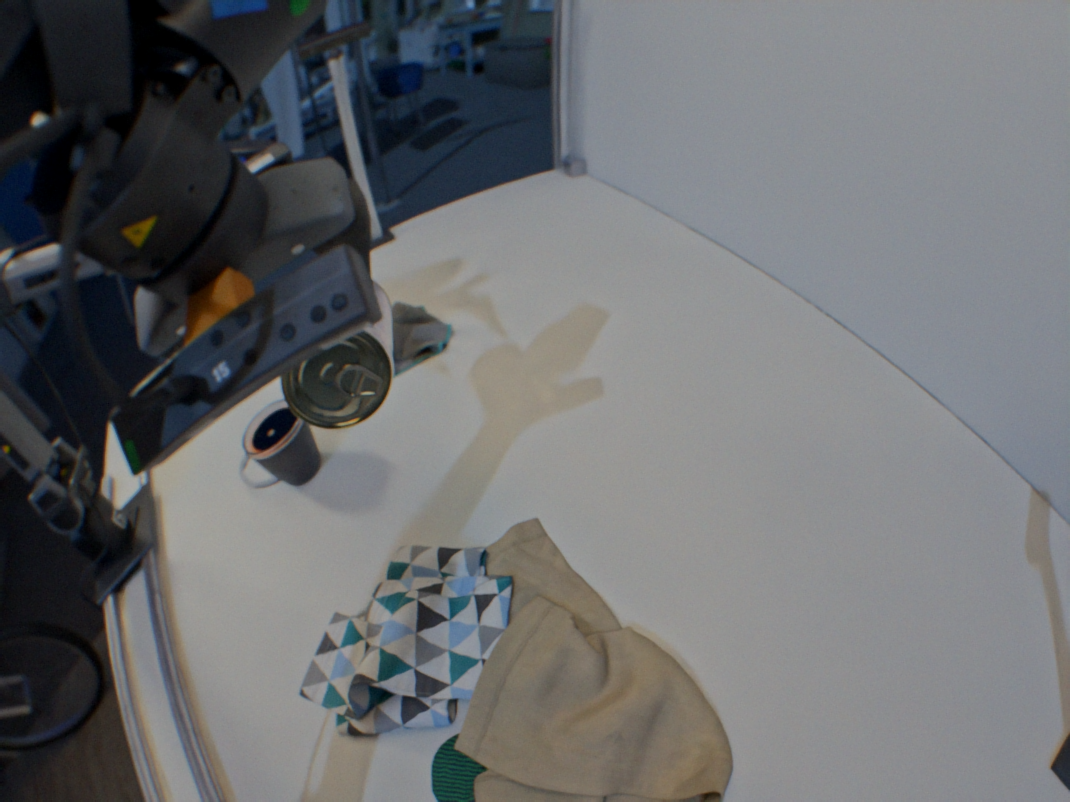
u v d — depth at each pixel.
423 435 0.541
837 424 0.628
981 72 0.317
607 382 0.607
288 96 1.359
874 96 0.424
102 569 0.365
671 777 0.422
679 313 0.683
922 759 0.465
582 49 0.613
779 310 0.718
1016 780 0.467
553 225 0.766
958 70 0.332
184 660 0.384
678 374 0.627
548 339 0.630
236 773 0.356
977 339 0.573
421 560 0.459
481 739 0.405
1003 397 0.597
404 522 0.492
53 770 0.708
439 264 0.690
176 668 0.371
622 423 0.581
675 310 0.685
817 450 0.604
